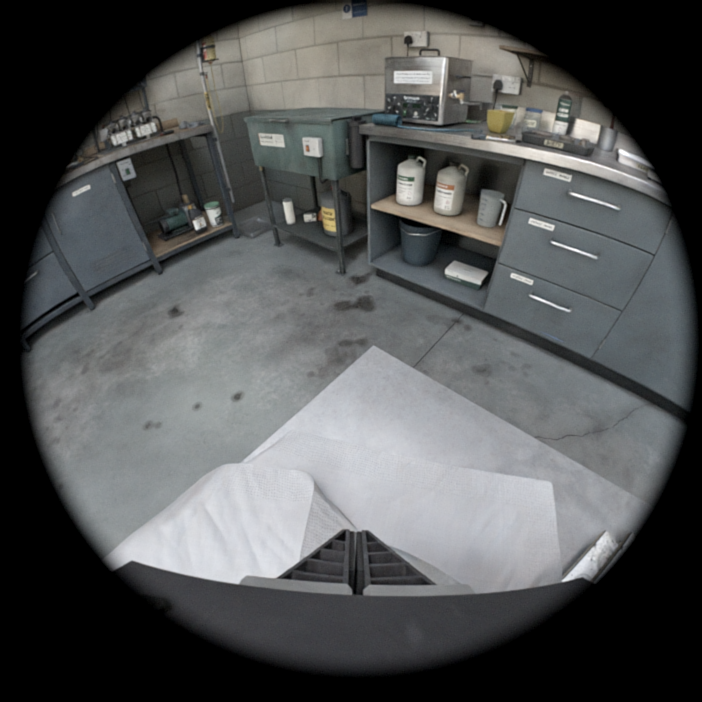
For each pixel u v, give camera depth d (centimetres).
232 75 231.5
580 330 122.5
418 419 26.4
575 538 18.5
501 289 138.6
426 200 168.4
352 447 24.6
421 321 165.8
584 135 120.5
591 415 118.4
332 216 196.0
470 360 143.9
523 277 128.0
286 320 170.1
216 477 22.3
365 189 230.5
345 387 29.2
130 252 190.6
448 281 172.9
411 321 166.1
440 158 176.7
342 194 191.1
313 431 25.9
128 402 130.7
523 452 23.7
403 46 149.6
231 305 182.3
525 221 114.3
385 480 22.5
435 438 25.0
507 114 110.7
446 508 20.8
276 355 150.4
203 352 153.5
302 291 190.6
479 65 132.9
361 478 22.7
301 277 202.7
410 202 159.9
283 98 228.9
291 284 196.9
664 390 107.0
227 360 148.8
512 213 117.6
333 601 5.2
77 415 124.8
